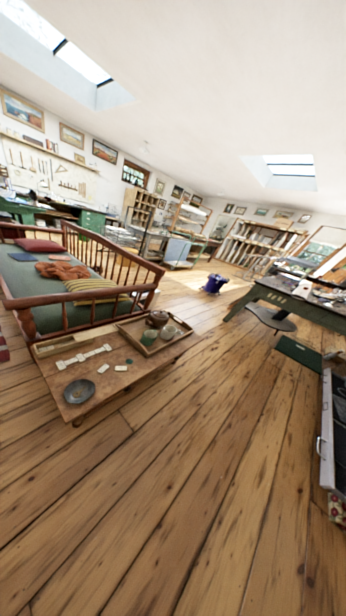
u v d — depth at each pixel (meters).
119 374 0.678
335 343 2.275
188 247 3.948
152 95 2.011
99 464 0.678
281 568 0.559
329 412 0.999
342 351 1.704
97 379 0.637
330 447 0.810
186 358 1.337
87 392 0.582
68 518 0.548
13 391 0.838
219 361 1.398
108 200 4.887
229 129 2.260
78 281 1.113
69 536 0.519
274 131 2.070
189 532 0.580
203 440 0.844
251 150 2.630
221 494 0.684
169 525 0.583
